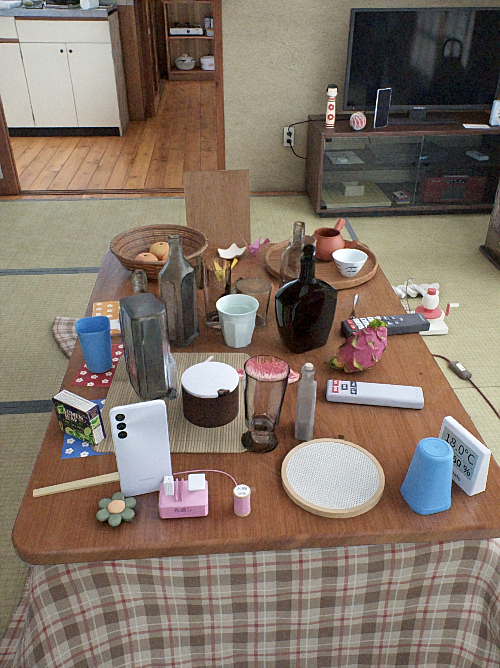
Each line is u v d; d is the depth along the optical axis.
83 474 0.943
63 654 0.904
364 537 0.849
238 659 0.985
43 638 0.893
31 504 0.891
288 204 3.155
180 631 0.940
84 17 3.941
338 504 0.878
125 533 0.845
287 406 1.088
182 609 0.922
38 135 4.345
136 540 0.835
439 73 2.819
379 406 1.089
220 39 2.911
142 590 0.882
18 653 0.929
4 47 4.003
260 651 0.984
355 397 1.085
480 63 2.801
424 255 2.603
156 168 3.702
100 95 4.197
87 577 0.859
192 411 1.025
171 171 3.650
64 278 2.405
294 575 0.914
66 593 0.872
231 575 0.899
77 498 0.901
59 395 0.998
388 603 0.949
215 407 1.010
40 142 4.213
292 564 0.902
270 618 0.957
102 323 1.174
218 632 0.955
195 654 0.966
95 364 1.156
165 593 0.898
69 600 0.876
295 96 3.079
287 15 2.884
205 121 4.804
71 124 4.284
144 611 0.903
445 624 0.950
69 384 1.144
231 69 2.990
